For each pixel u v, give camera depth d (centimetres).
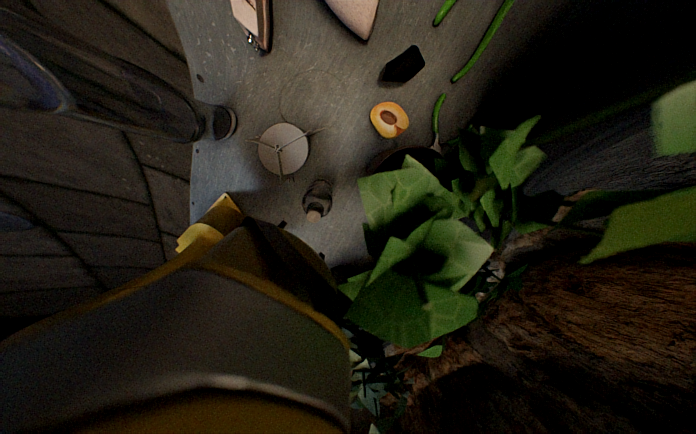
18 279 130.9
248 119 21.0
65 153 89.4
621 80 15.7
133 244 122.7
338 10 14.2
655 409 13.9
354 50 17.5
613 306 14.7
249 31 14.3
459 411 19.9
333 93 20.8
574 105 16.8
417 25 16.6
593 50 18.4
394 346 37.6
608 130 14.4
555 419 15.6
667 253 15.0
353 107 22.0
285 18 15.6
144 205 105.8
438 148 24.5
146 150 88.1
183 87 74.9
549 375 15.9
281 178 20.4
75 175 94.8
